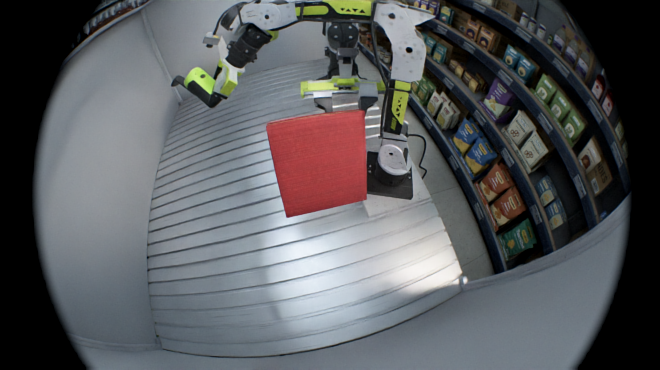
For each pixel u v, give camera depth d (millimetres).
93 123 235
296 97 816
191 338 379
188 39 598
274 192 601
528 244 824
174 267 490
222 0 499
